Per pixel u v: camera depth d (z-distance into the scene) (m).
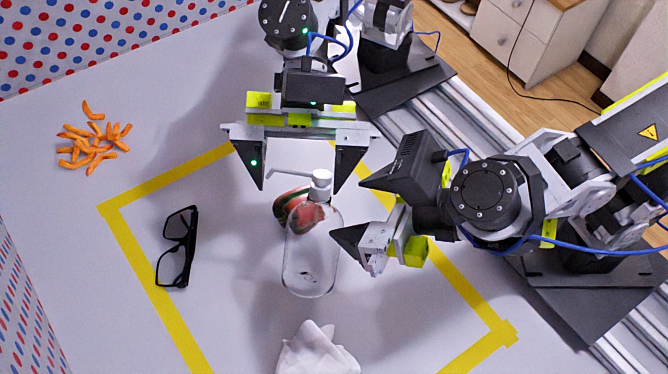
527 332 0.880
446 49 2.534
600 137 0.571
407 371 0.836
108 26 1.109
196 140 1.058
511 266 0.907
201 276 0.904
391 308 0.891
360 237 0.615
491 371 0.843
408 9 0.997
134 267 0.906
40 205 0.962
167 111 1.095
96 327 0.848
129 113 1.087
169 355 0.831
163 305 0.873
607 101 2.336
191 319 0.863
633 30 2.255
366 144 0.687
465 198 0.523
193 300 0.881
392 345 0.857
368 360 0.842
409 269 0.931
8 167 1.002
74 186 0.987
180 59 1.176
